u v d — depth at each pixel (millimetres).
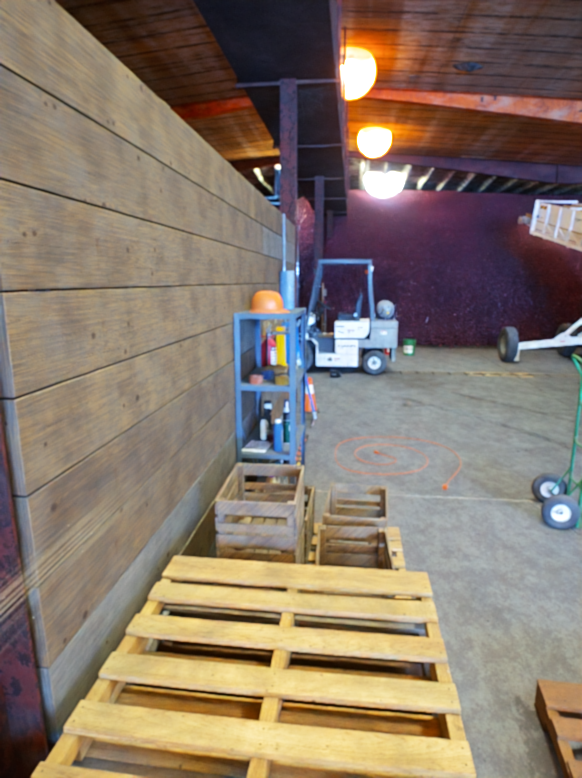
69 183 1351
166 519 2162
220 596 1796
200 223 2531
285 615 1720
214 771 1260
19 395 1170
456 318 14659
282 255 5489
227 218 3068
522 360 11211
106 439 1604
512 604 2725
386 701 1335
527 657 2331
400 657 1507
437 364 10676
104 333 1573
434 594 2825
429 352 12475
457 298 15261
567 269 15923
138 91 1760
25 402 1194
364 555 2694
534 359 11355
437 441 5546
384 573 1936
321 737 1227
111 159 1582
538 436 5704
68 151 1340
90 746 1317
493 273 15992
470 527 3598
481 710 2039
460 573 3028
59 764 1149
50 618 1310
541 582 2923
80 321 1430
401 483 4397
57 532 1334
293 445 3395
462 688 2156
